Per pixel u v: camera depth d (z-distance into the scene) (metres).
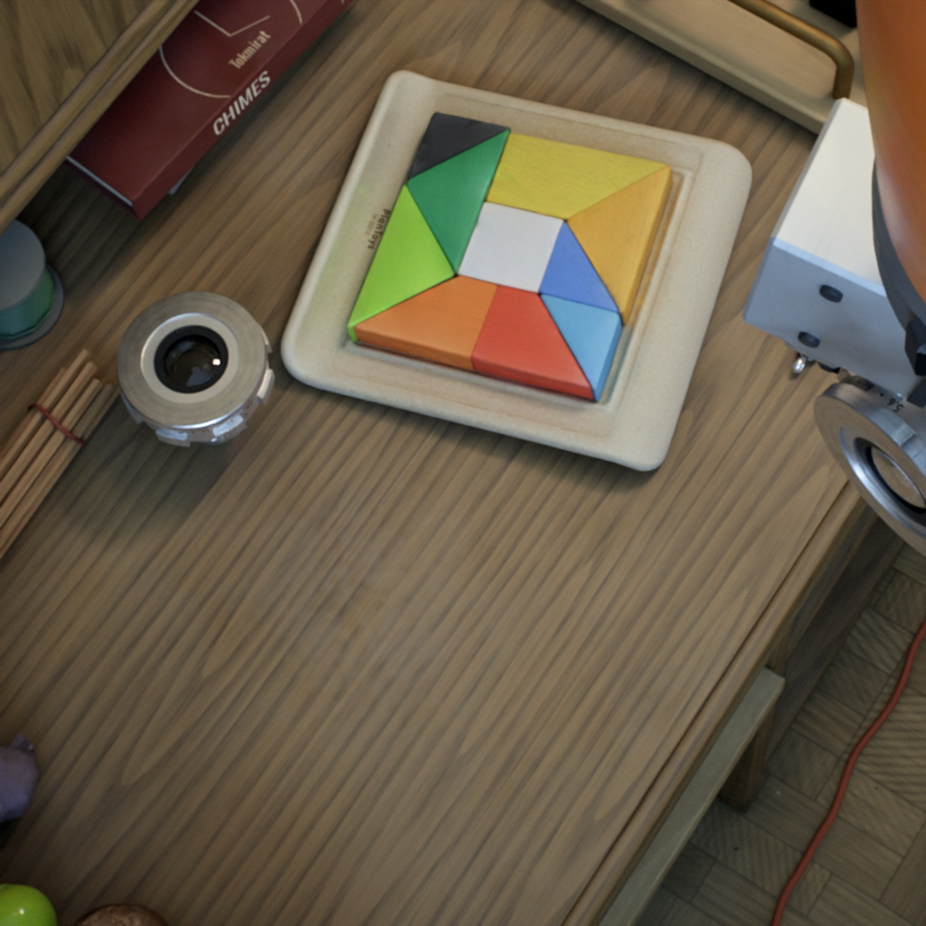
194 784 0.966
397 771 0.964
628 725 0.968
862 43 0.391
